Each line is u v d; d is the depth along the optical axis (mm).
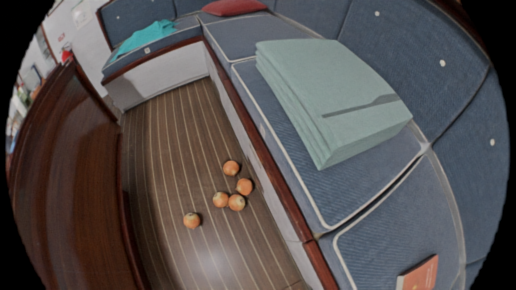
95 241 322
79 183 351
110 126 682
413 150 372
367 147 353
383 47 404
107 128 647
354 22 458
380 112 304
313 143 328
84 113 448
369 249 255
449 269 144
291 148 372
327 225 292
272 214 671
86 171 413
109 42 770
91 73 928
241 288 561
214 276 585
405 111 317
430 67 262
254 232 692
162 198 755
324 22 597
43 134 180
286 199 388
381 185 325
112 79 766
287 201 386
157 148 899
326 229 293
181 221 705
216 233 686
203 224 704
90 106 500
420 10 173
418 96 353
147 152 885
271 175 420
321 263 309
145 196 754
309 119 319
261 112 428
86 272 196
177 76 1059
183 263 604
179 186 791
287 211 385
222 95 824
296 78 339
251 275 594
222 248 653
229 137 934
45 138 191
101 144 567
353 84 341
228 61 561
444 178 333
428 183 315
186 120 999
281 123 406
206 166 847
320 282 310
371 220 286
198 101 1081
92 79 984
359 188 323
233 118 731
